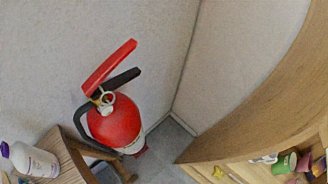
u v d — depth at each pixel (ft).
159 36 1.188
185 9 1.152
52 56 0.502
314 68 0.225
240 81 1.500
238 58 1.342
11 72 0.259
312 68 0.246
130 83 1.364
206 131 2.797
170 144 3.419
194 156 1.769
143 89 1.686
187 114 3.191
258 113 0.809
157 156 3.173
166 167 2.993
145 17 0.884
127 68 1.161
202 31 1.524
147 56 1.273
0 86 0.185
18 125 0.394
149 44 1.165
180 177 2.825
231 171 0.852
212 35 1.446
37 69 0.444
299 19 0.402
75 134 1.096
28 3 0.165
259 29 0.903
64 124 0.884
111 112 0.745
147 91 1.817
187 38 1.645
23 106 0.421
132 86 1.434
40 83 0.507
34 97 0.498
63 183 0.498
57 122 0.795
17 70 0.302
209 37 1.501
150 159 3.102
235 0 0.904
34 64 0.409
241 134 0.868
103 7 0.573
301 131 0.214
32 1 0.181
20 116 0.407
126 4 0.675
